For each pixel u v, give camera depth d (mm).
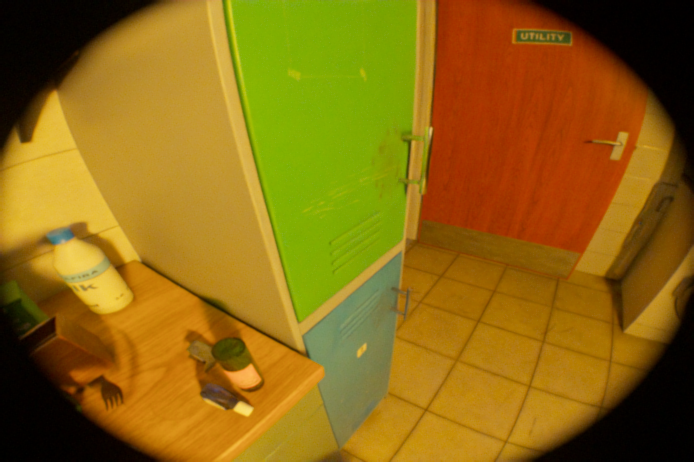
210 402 291
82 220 507
